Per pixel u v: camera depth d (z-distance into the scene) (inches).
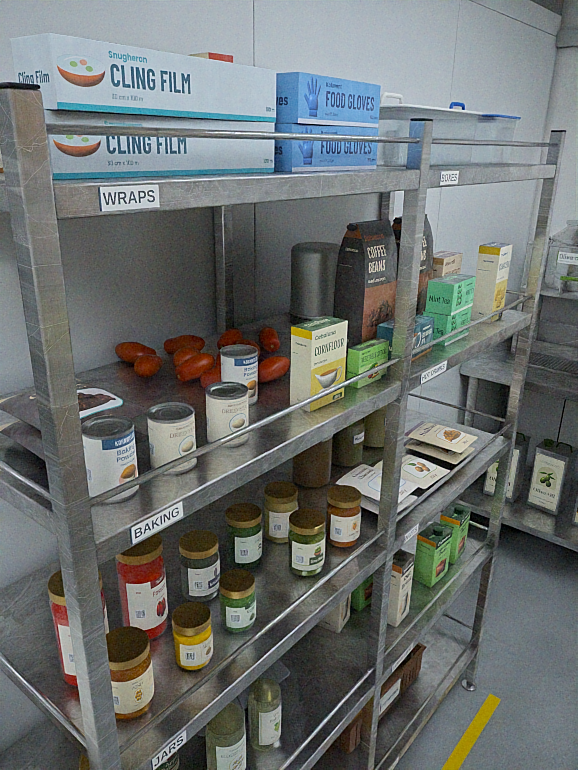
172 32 46.52
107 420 30.74
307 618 44.07
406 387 46.95
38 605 44.88
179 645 38.82
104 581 47.44
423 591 69.35
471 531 121.38
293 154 33.23
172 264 51.96
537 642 94.33
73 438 24.80
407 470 61.63
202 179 26.79
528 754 76.86
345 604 63.10
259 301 61.65
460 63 80.88
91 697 29.18
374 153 38.97
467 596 103.77
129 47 24.10
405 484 57.42
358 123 37.04
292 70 57.31
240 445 36.11
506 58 90.90
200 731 52.30
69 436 24.63
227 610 41.86
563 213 111.45
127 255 48.27
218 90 28.35
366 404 42.94
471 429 74.05
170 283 52.29
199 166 28.80
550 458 107.75
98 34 42.11
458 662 80.24
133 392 43.53
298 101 32.25
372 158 38.93
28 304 22.65
